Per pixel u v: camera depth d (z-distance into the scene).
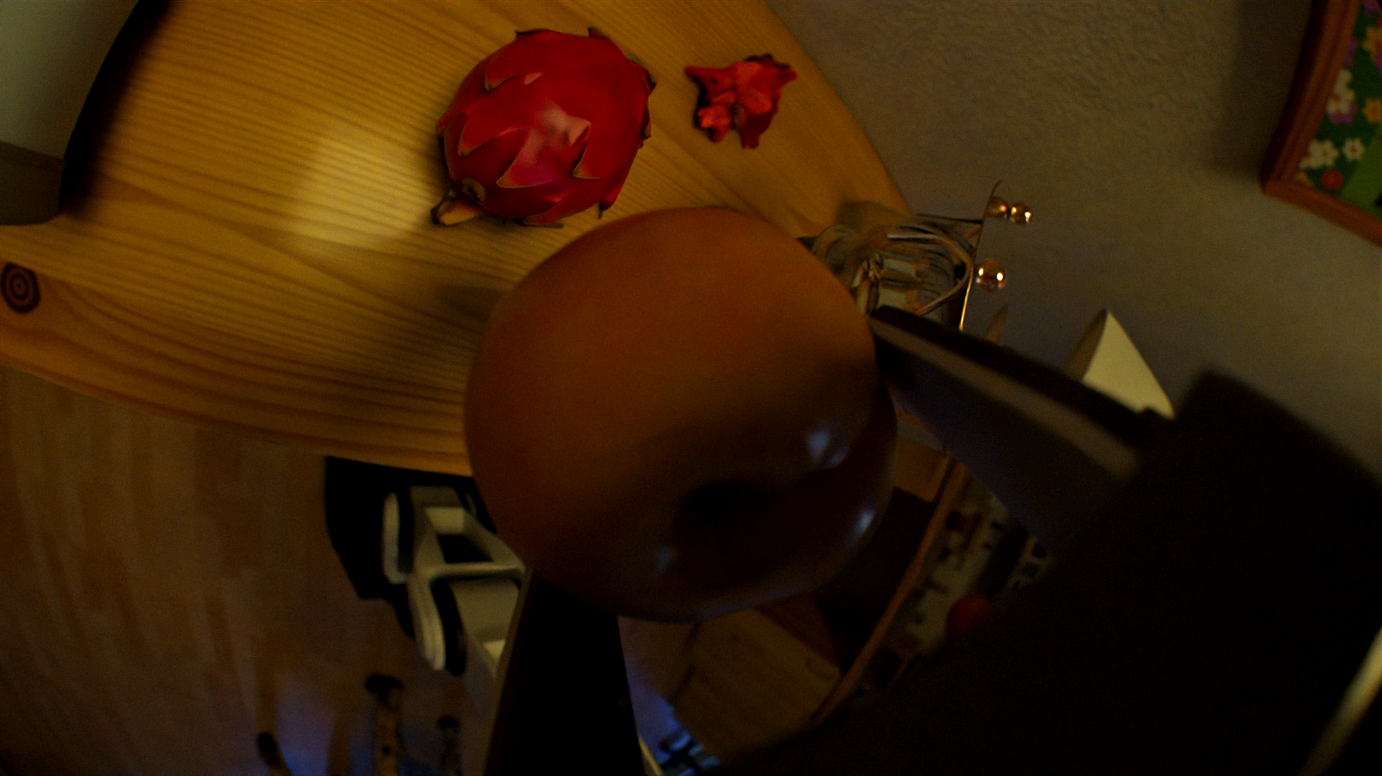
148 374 0.117
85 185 0.068
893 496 2.111
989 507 1.668
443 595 0.518
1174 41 0.102
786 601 2.065
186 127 0.102
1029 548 1.349
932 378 0.057
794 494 0.057
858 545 0.060
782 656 1.718
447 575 0.585
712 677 1.930
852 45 0.312
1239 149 0.114
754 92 0.267
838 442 0.054
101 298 0.090
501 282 0.240
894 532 2.054
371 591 0.859
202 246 0.127
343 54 0.144
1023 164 0.340
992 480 0.056
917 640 1.711
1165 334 0.418
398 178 0.186
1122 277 0.390
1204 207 0.192
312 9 0.122
